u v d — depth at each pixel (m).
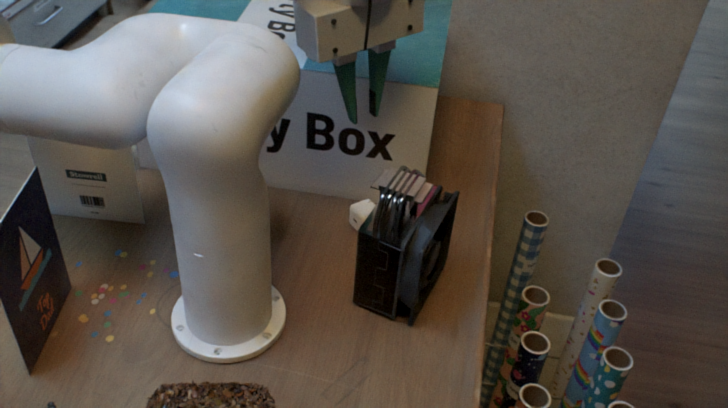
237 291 0.714
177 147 0.590
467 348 0.796
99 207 0.905
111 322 0.791
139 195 0.887
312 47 0.726
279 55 0.664
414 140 0.908
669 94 1.168
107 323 0.789
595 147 1.255
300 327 0.802
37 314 0.738
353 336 0.798
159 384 0.733
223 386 0.667
